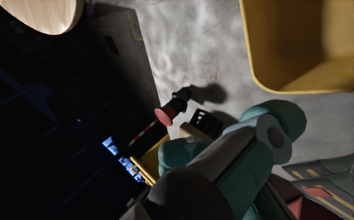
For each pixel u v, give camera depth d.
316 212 0.184
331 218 0.176
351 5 0.070
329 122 0.117
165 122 0.205
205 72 0.178
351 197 0.126
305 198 0.199
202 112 0.241
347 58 0.080
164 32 0.180
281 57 0.107
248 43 0.086
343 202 0.136
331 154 0.133
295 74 0.095
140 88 2.392
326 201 0.152
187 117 0.289
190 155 0.075
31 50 3.159
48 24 0.070
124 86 2.914
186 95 0.216
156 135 3.792
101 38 2.144
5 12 2.611
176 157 0.073
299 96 0.121
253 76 0.097
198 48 0.161
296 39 0.095
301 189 0.169
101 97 4.438
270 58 0.106
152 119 3.087
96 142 9.691
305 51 0.096
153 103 2.436
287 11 0.089
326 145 0.131
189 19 0.145
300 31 0.091
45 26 0.073
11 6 0.072
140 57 1.734
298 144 0.152
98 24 1.911
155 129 3.461
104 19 1.719
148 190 1.570
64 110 8.696
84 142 8.912
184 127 0.211
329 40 0.084
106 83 3.822
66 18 0.061
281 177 0.209
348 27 0.075
